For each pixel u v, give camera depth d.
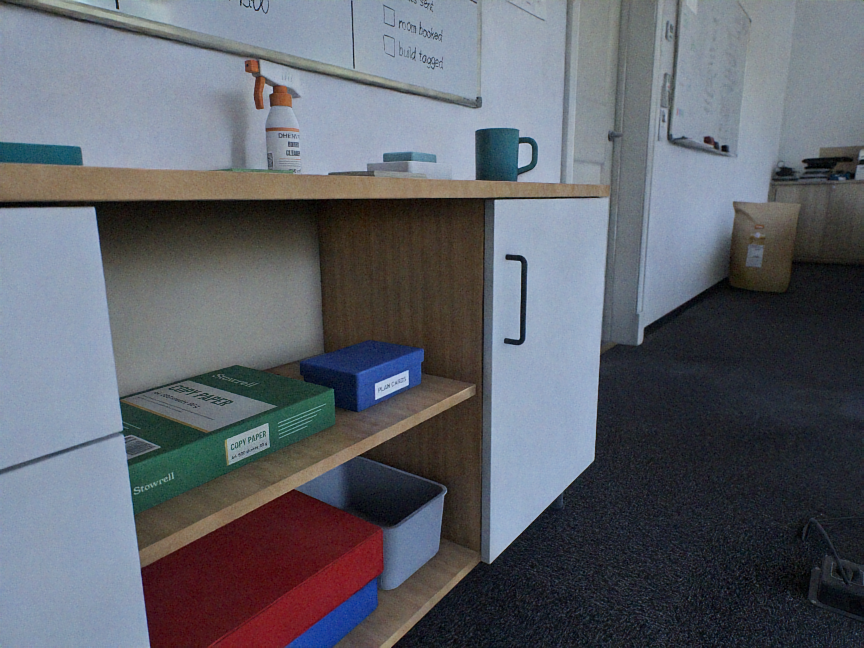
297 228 1.082
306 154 1.105
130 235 0.835
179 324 0.912
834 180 6.186
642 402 2.162
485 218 0.903
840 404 2.126
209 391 0.782
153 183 0.458
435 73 1.375
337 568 0.780
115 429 0.456
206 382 0.820
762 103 5.486
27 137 0.737
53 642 0.438
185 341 0.924
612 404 2.144
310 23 1.059
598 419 2.001
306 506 0.910
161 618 0.671
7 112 0.717
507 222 0.928
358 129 1.209
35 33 0.732
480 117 1.580
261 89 0.869
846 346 2.932
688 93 3.221
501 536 1.045
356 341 1.115
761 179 6.026
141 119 0.848
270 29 0.992
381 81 1.221
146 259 0.858
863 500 1.462
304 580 0.734
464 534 1.039
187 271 0.913
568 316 1.180
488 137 1.036
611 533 1.325
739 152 4.818
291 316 1.095
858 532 1.324
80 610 0.451
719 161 4.210
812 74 6.542
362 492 1.139
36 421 0.410
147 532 0.545
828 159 6.190
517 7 1.670
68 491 0.433
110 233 0.812
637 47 2.724
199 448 0.625
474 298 0.939
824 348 2.898
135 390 0.868
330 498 1.138
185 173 0.478
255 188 0.535
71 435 0.430
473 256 0.926
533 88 1.805
